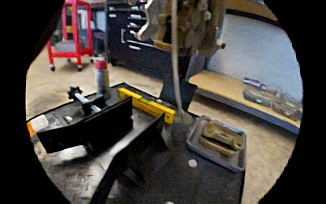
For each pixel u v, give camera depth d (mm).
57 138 268
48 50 1157
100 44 2173
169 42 282
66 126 269
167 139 417
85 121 298
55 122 395
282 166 594
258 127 922
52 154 293
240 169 311
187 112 576
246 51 1203
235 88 1076
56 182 232
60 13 125
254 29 1086
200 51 376
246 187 495
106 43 1643
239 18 1120
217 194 276
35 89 923
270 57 1098
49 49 1155
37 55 134
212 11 280
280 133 883
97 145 346
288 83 1075
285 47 981
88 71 1428
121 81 1303
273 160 639
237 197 269
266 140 795
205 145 397
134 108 542
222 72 1416
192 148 379
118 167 254
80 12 2414
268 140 797
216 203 257
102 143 356
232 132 364
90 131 321
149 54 1266
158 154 345
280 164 609
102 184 190
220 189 288
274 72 1124
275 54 1062
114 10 1253
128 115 446
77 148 330
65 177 253
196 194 274
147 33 392
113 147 351
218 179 312
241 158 357
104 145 351
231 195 274
